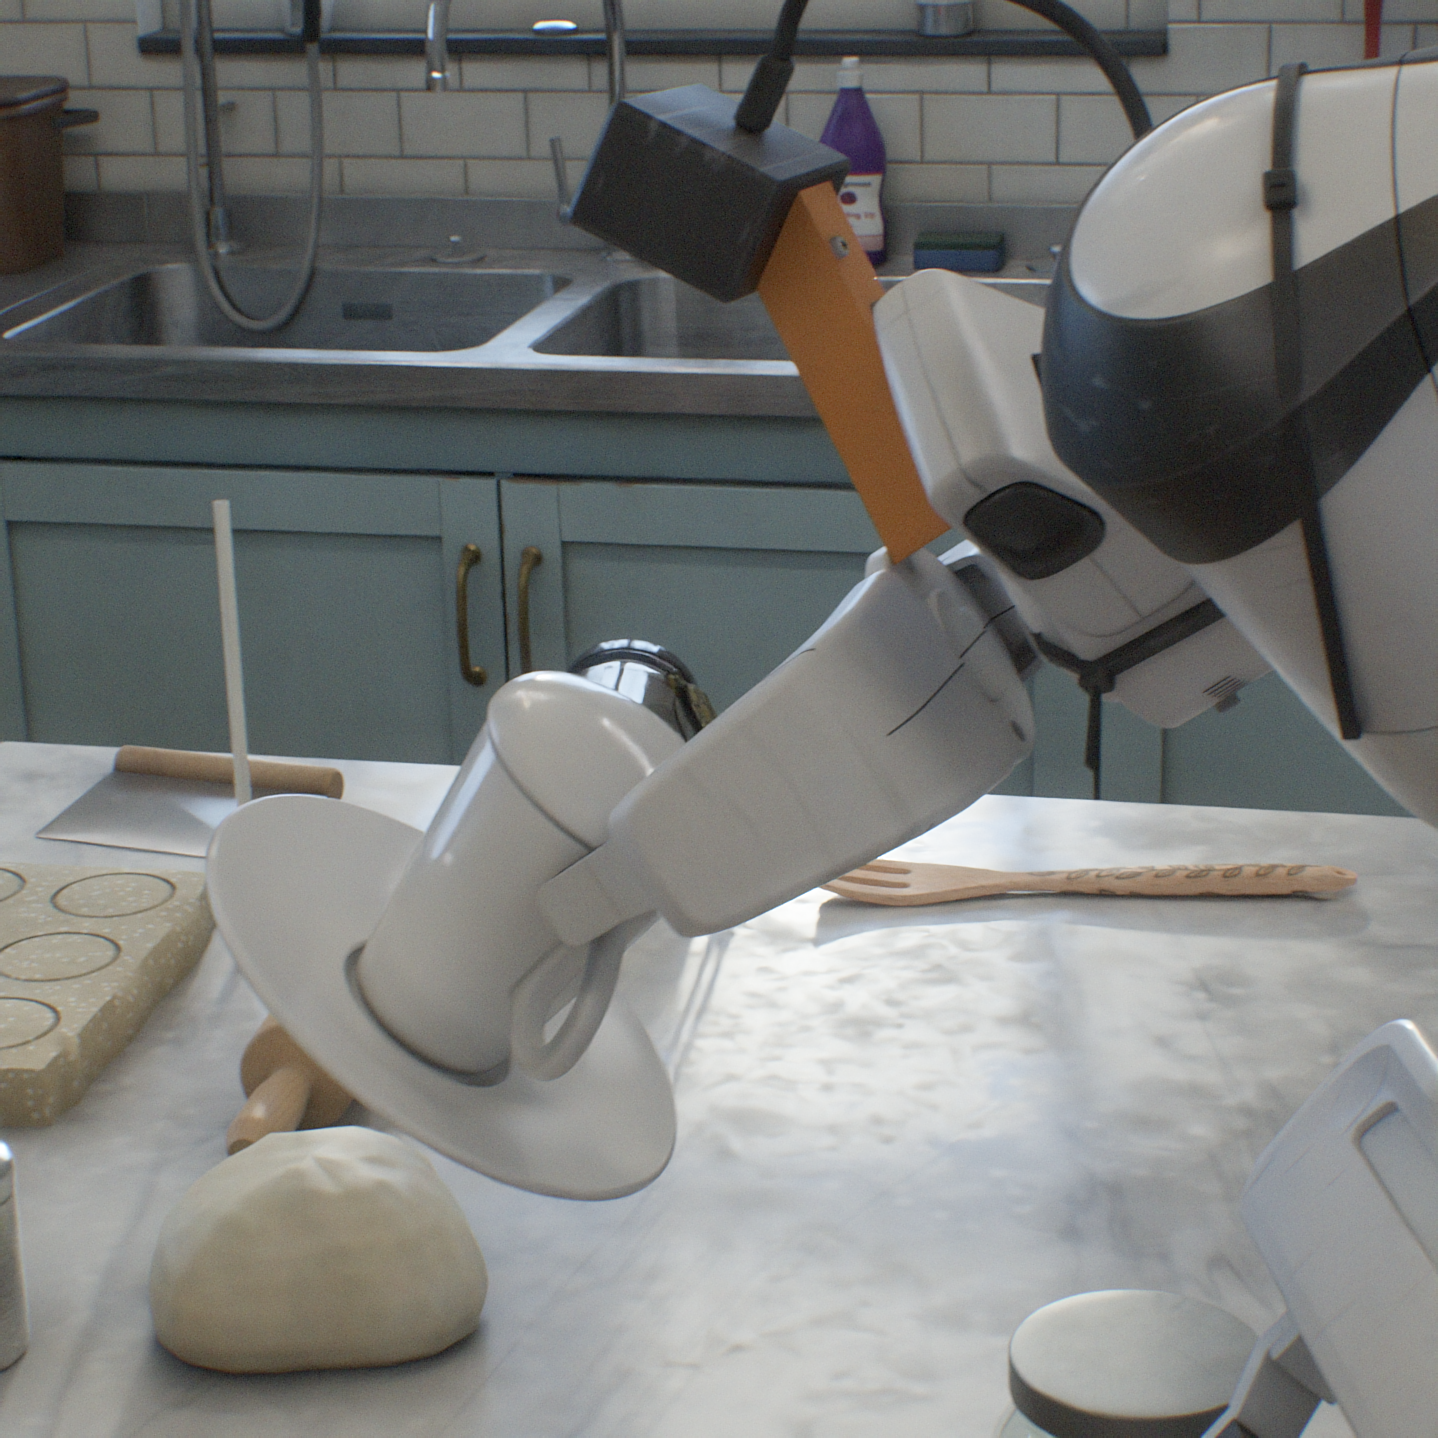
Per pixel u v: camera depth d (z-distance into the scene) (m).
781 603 3.195
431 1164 1.494
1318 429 0.594
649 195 0.762
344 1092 1.517
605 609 3.239
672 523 3.186
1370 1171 0.827
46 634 3.391
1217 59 3.510
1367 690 0.648
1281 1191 0.855
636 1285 1.379
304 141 3.775
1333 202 0.593
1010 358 0.733
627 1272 1.390
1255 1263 1.384
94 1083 1.588
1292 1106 1.529
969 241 3.540
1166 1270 1.380
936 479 0.709
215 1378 1.314
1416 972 1.677
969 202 3.610
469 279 3.634
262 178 3.801
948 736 0.734
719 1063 1.592
